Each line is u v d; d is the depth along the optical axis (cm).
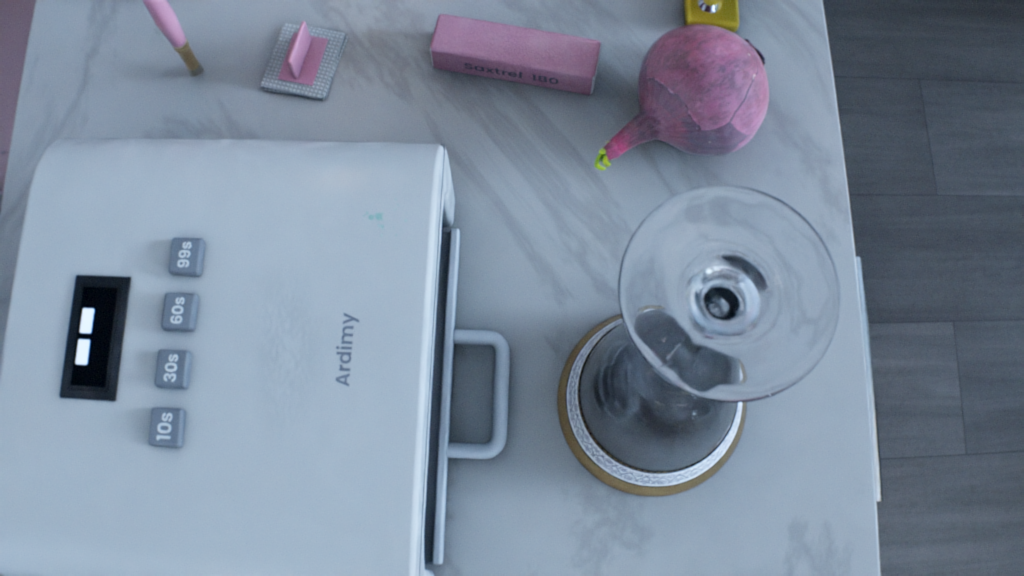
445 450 53.9
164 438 44.3
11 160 60.0
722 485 54.9
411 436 44.8
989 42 147.2
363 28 62.2
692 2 61.4
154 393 45.3
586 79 58.9
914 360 134.3
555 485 55.0
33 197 47.9
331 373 45.6
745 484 54.9
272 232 47.3
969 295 136.7
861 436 55.6
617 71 61.4
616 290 57.8
